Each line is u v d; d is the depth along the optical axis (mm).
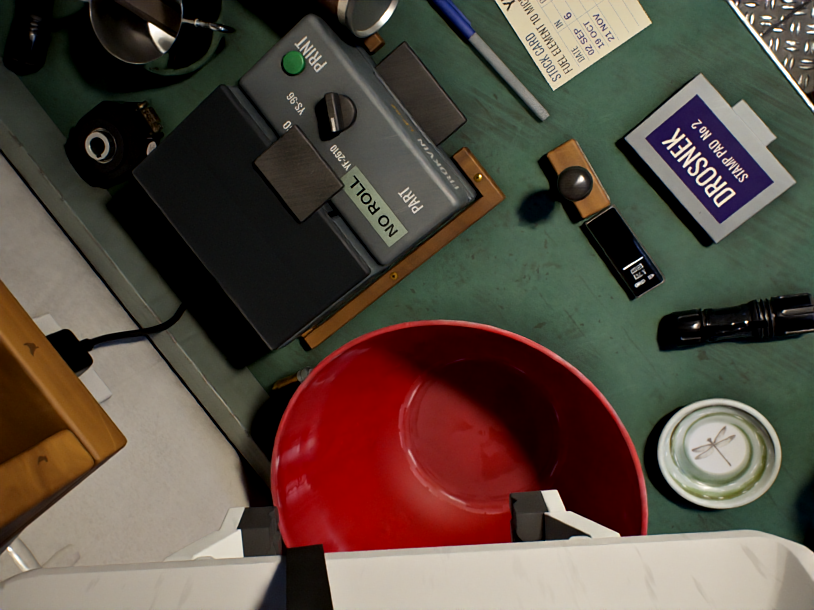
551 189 713
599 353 732
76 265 755
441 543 767
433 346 741
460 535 773
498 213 728
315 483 716
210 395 758
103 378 692
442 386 770
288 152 641
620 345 726
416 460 791
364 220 671
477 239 738
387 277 752
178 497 676
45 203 760
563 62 687
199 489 701
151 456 681
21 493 244
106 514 608
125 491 636
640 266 695
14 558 527
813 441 702
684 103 658
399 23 716
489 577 196
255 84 670
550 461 758
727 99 664
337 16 647
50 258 733
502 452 768
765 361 698
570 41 683
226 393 768
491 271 741
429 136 705
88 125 776
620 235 694
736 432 708
